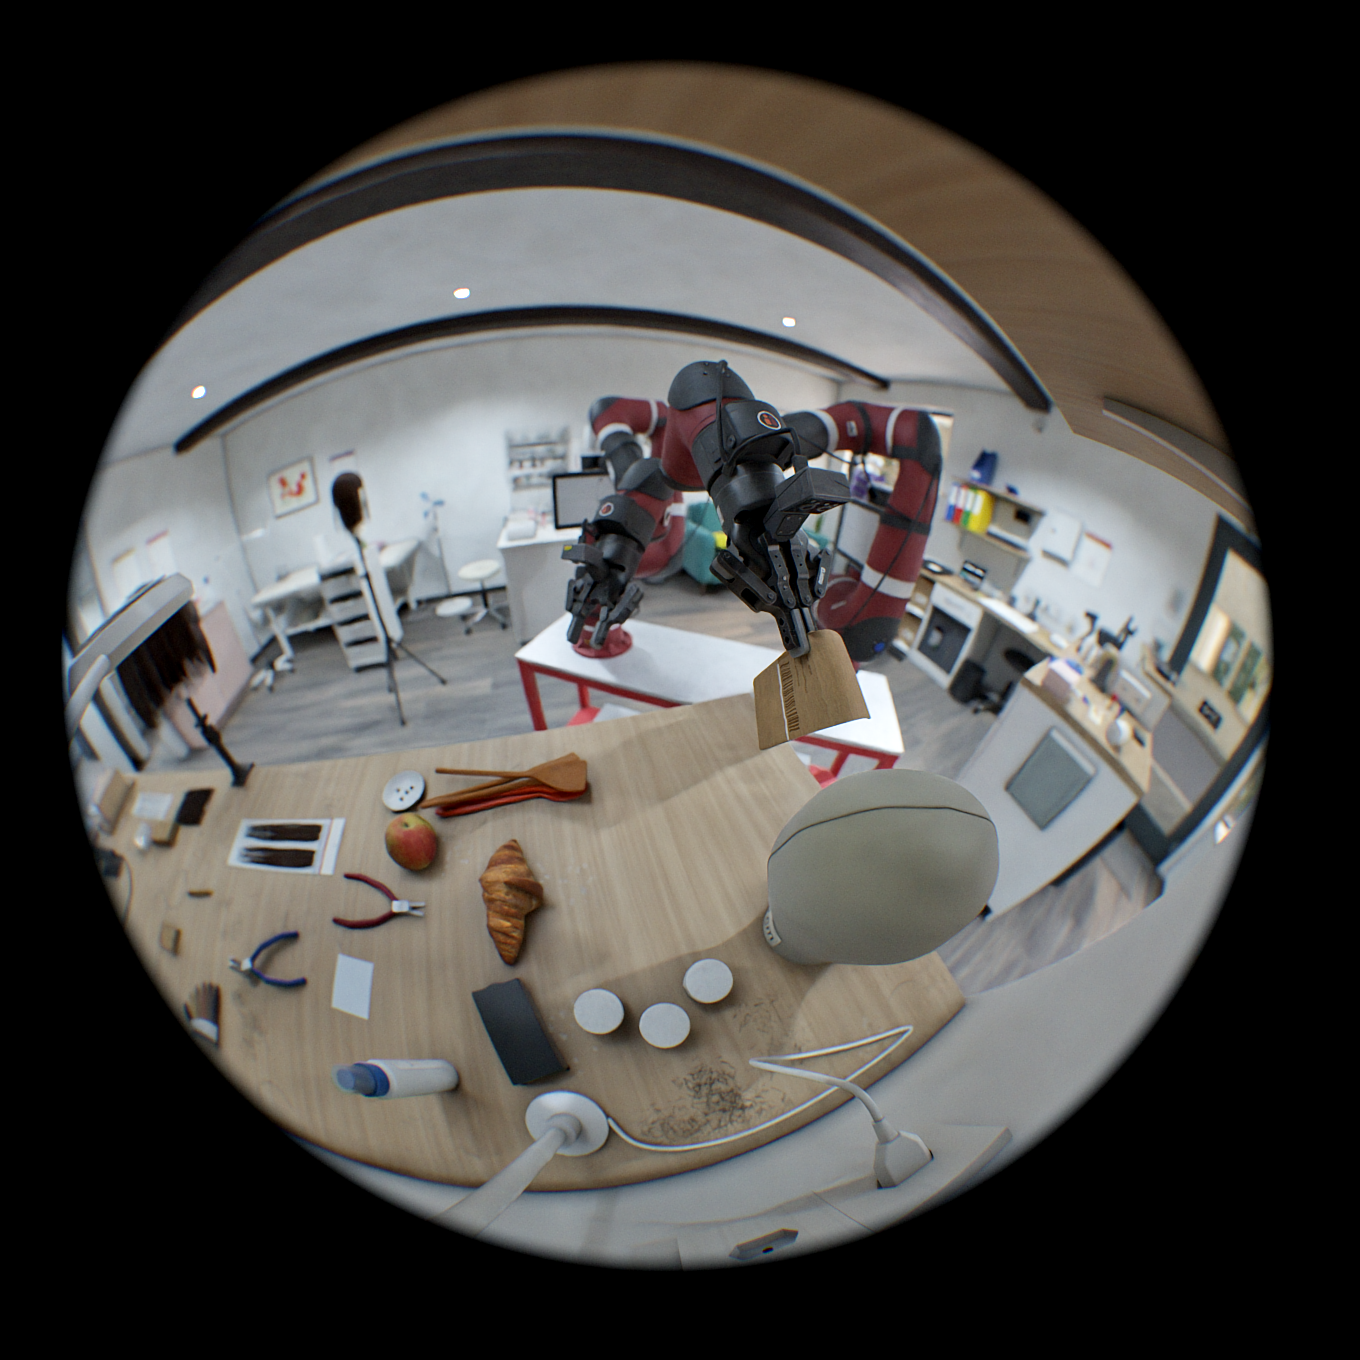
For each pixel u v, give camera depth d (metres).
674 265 1.060
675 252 0.930
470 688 2.029
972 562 2.107
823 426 0.478
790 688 0.302
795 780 0.516
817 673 0.273
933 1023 0.191
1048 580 1.584
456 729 1.735
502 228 0.584
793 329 1.770
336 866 0.312
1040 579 1.649
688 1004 0.259
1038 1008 0.088
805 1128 0.124
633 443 0.712
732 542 0.287
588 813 0.458
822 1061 0.190
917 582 2.415
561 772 0.473
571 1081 0.178
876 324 1.308
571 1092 0.164
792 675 0.301
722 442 0.270
